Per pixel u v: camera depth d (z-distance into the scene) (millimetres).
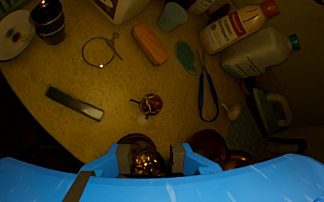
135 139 251
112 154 82
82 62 234
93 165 67
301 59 361
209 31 367
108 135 245
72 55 224
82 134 220
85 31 240
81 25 236
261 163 60
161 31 336
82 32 237
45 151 780
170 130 314
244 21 276
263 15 239
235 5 398
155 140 292
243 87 479
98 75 248
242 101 492
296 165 51
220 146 360
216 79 422
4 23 127
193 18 410
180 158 89
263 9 228
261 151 557
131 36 292
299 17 273
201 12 402
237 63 393
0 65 140
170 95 326
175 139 318
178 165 90
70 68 221
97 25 254
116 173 83
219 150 364
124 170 87
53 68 204
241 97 491
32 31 168
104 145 238
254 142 517
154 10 334
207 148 342
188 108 349
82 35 236
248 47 348
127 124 266
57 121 200
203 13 444
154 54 276
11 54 147
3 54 135
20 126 694
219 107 413
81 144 217
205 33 381
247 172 54
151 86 304
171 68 337
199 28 416
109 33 267
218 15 396
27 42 164
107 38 264
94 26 250
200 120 365
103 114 245
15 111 682
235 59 389
